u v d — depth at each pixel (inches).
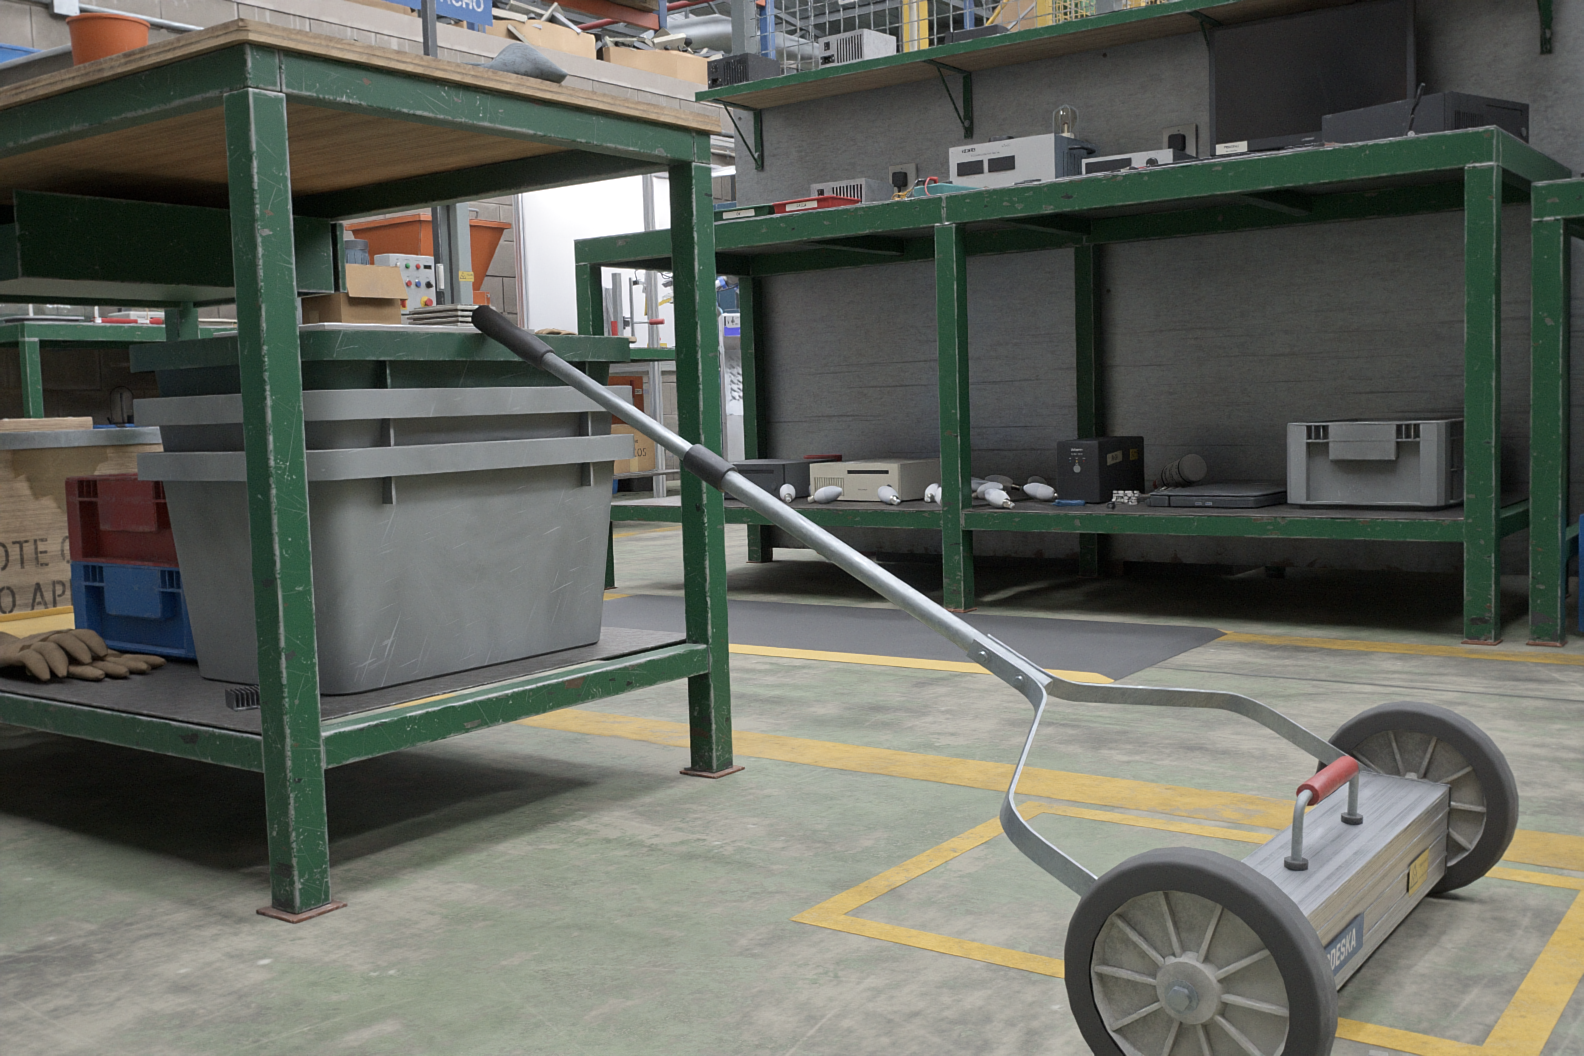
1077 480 132.63
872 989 47.74
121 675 69.15
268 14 287.27
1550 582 104.64
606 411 74.20
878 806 69.26
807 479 155.29
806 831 65.60
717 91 166.32
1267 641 110.77
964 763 76.79
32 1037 46.14
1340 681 94.83
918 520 132.94
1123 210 143.66
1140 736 81.62
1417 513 112.04
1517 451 130.74
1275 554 143.79
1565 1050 41.80
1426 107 111.29
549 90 65.23
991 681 98.81
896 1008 46.19
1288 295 141.10
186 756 59.80
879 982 48.30
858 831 65.34
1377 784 53.20
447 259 217.69
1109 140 150.14
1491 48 129.37
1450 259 132.64
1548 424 103.91
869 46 156.07
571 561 72.98
